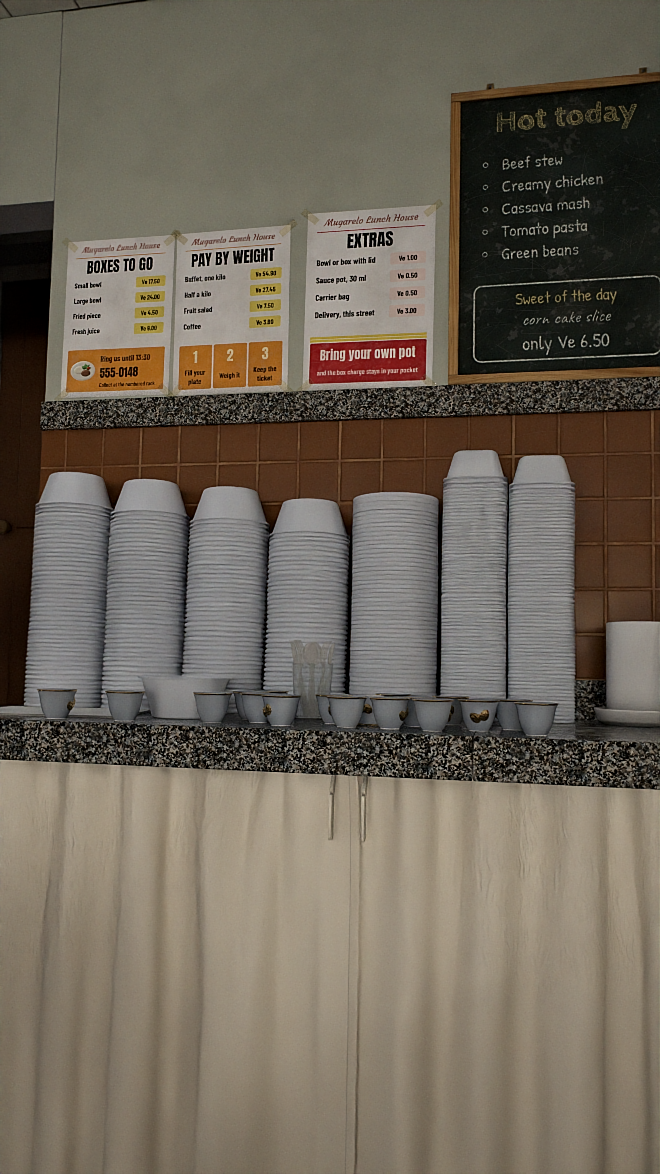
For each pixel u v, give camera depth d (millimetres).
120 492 2291
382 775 1504
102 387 2330
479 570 1933
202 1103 1531
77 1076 1628
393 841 1541
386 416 2155
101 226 2371
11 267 3776
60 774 1696
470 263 2158
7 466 3719
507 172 2158
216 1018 1542
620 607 2027
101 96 2404
